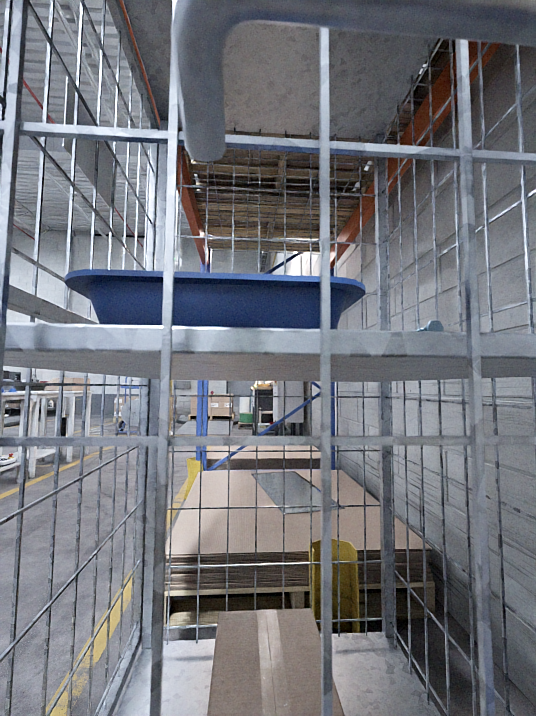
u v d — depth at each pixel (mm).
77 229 10047
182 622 1180
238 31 717
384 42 737
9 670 387
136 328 174
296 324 249
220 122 138
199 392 2533
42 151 431
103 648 1080
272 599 1312
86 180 7644
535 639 892
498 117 1048
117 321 241
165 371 154
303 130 992
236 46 749
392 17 108
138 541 868
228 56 771
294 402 4060
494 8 106
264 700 581
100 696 913
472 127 1168
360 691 736
